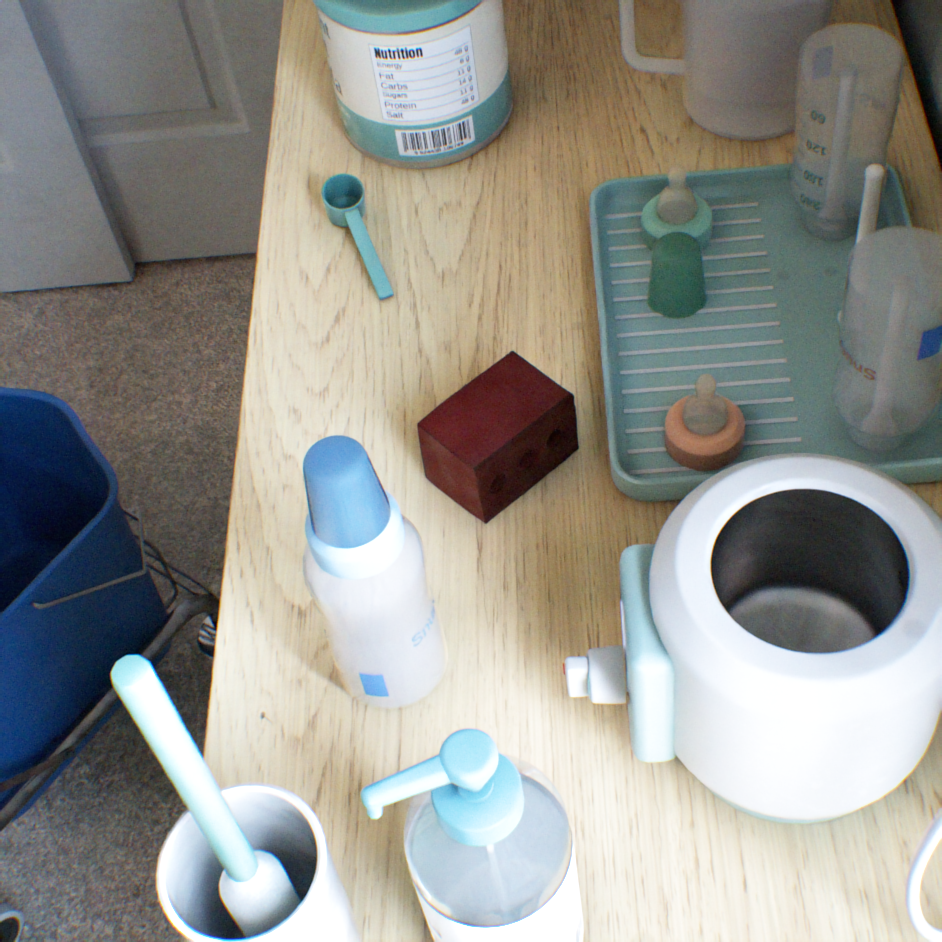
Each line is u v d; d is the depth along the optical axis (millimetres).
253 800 650
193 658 1871
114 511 1533
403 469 880
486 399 839
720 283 937
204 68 2016
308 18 1154
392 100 990
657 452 862
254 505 874
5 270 2246
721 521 670
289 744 778
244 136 2101
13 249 2212
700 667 635
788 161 1006
